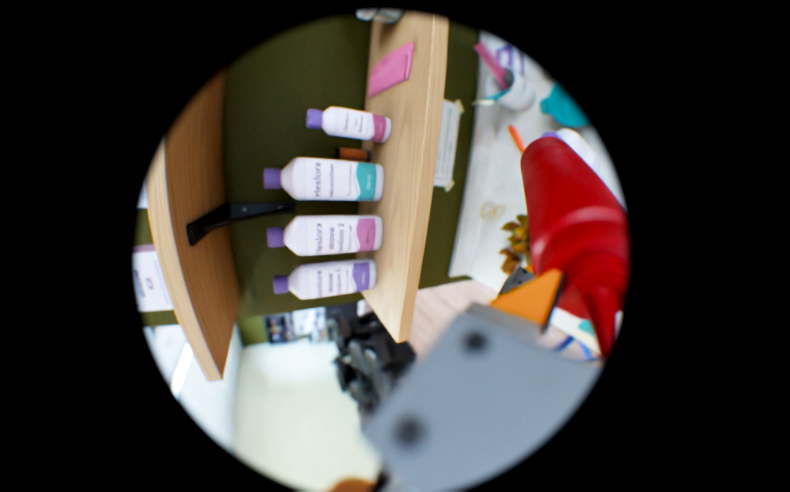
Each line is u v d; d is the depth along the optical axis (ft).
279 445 7.916
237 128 1.044
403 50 0.783
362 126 0.942
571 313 0.243
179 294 0.587
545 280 0.238
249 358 12.747
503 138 1.749
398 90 0.902
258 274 1.413
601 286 0.196
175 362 4.871
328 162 0.989
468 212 2.003
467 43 1.396
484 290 5.435
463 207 1.972
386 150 1.073
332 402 10.732
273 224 1.346
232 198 1.176
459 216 2.044
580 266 0.214
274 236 0.969
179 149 0.528
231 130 1.032
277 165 1.228
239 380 10.960
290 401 10.382
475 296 5.737
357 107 1.296
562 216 0.248
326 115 0.876
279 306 1.567
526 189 0.439
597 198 0.225
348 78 1.195
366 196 1.127
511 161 1.720
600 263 0.193
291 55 0.996
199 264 0.725
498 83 1.445
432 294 7.564
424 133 0.776
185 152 0.577
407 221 0.951
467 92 1.585
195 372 6.022
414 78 0.778
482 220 2.111
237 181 1.155
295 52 0.997
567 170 0.314
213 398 6.868
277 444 7.940
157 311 1.138
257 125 1.088
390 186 1.069
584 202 0.231
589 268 0.200
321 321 14.220
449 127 1.627
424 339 8.226
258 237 1.330
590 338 1.180
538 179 0.377
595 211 0.215
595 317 0.186
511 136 1.670
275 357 13.257
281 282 1.112
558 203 0.272
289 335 13.883
